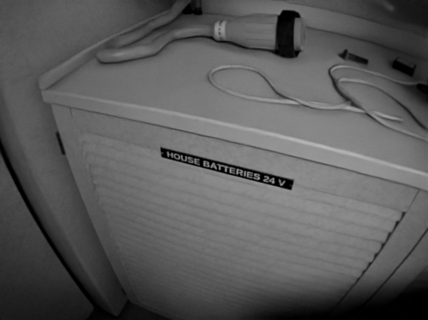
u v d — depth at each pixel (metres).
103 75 0.457
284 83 0.430
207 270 0.604
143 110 0.377
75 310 0.784
